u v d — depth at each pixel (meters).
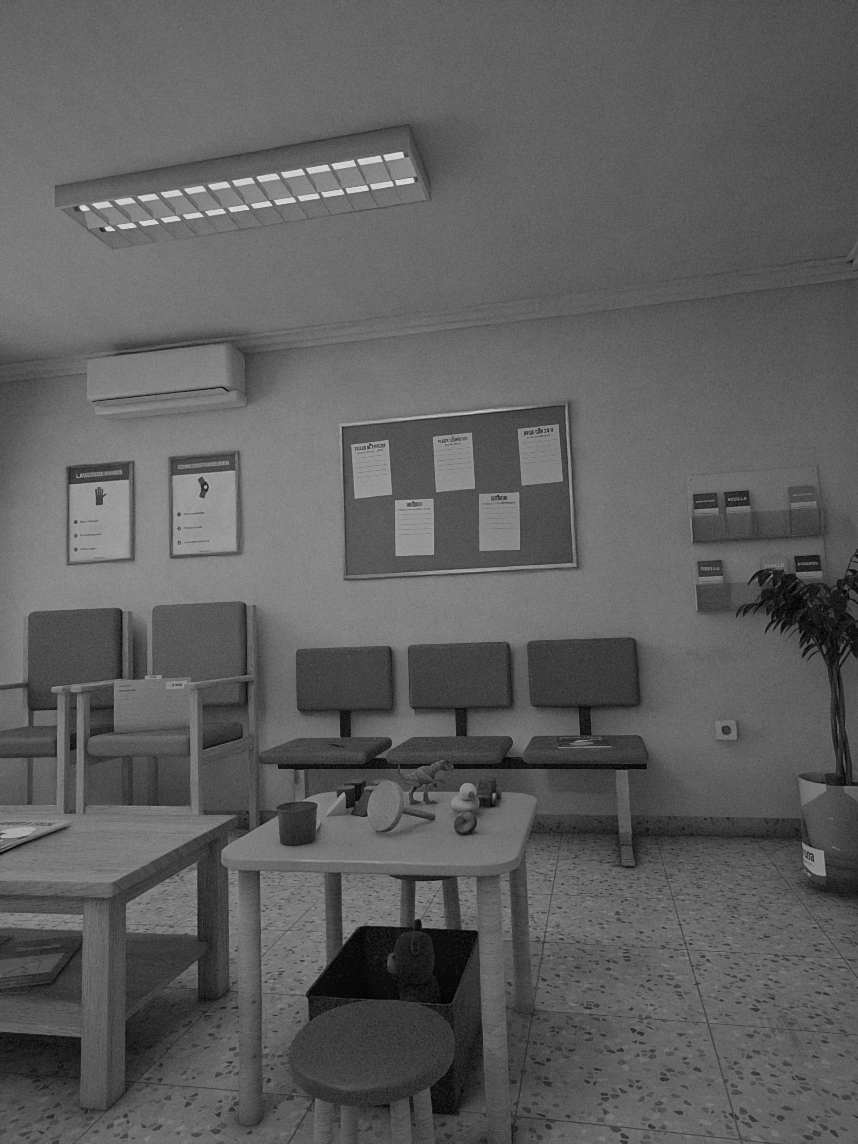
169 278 3.217
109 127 2.277
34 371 4.111
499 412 3.584
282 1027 1.805
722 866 2.856
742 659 3.293
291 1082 1.584
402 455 3.669
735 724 3.240
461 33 1.969
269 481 3.822
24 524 4.102
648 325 3.483
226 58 2.025
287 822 1.524
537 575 3.505
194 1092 1.566
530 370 3.583
